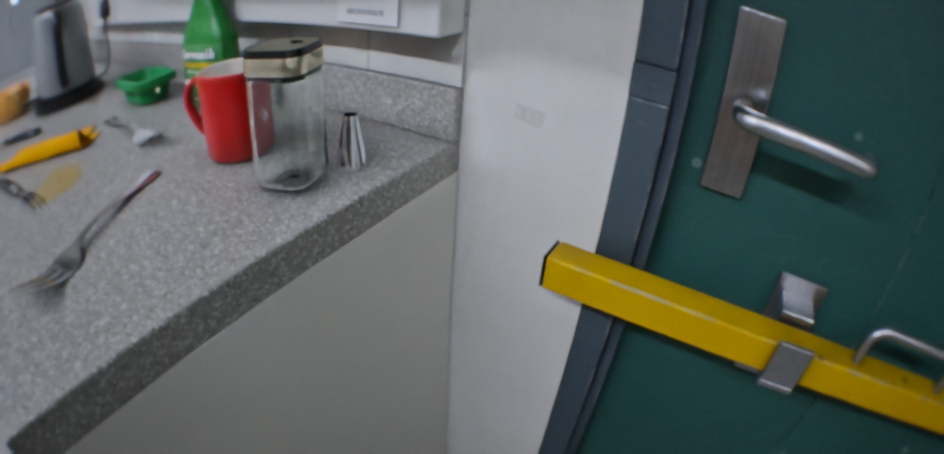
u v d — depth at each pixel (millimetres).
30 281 242
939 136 278
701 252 472
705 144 422
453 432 820
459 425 798
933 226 312
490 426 752
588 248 508
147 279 287
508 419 718
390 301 509
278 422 393
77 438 196
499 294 604
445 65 486
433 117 513
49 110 608
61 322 232
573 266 465
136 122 552
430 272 569
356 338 472
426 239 535
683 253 484
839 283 397
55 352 210
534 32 429
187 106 449
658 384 577
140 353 242
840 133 342
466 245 594
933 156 290
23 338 209
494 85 477
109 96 676
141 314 257
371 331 494
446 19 422
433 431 761
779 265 429
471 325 657
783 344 367
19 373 185
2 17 953
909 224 329
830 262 395
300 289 375
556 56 430
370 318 484
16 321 219
